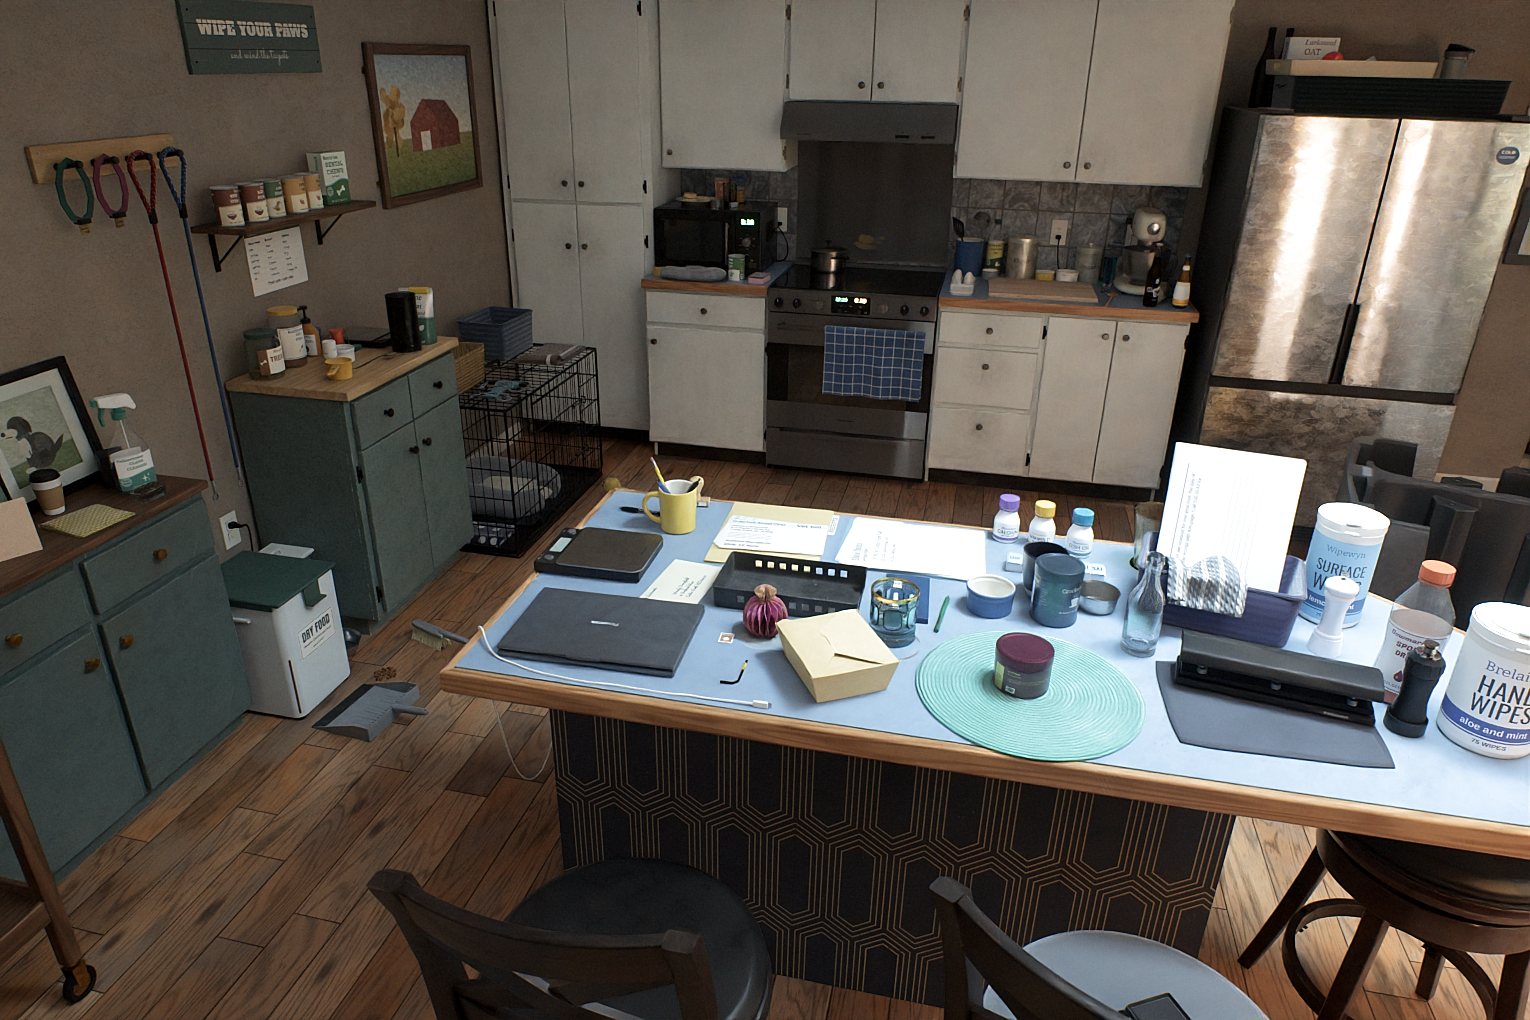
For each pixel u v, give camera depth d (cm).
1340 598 166.1
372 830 258.7
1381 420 390.0
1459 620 282.9
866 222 488.0
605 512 221.7
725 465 495.0
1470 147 346.9
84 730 236.4
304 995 212.5
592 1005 116.7
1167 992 136.5
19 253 243.9
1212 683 159.0
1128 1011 134.1
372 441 321.8
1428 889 162.6
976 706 155.6
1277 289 379.9
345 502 323.0
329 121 352.7
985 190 469.9
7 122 237.1
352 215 371.3
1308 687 152.3
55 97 248.7
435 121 416.8
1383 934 174.9
